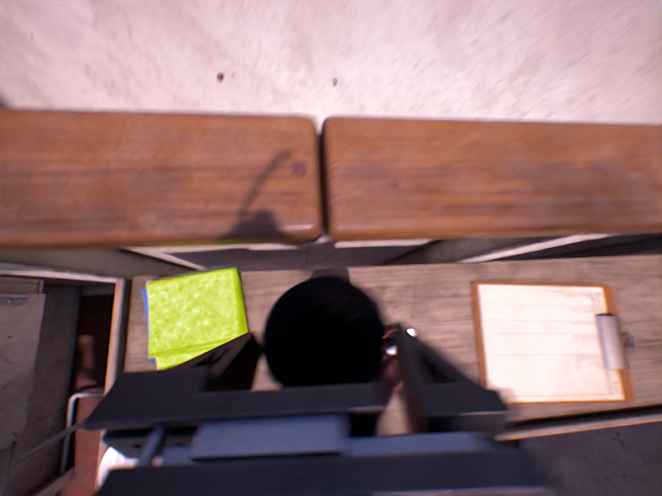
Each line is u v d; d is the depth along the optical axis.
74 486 1.043
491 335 0.456
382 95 0.294
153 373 0.080
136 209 0.186
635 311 0.500
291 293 0.124
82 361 1.132
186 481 0.055
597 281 0.504
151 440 0.067
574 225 0.225
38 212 0.178
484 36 0.252
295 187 0.201
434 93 0.297
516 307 0.472
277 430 0.064
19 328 0.597
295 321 0.108
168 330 0.387
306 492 0.052
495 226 0.216
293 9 0.223
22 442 0.918
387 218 0.204
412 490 0.050
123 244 0.193
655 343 0.491
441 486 0.050
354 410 0.065
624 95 0.320
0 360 0.558
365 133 0.217
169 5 0.214
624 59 0.282
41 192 0.181
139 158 0.193
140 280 0.419
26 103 0.268
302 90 0.282
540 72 0.287
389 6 0.226
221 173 0.198
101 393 1.071
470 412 0.083
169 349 0.382
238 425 0.066
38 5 0.208
